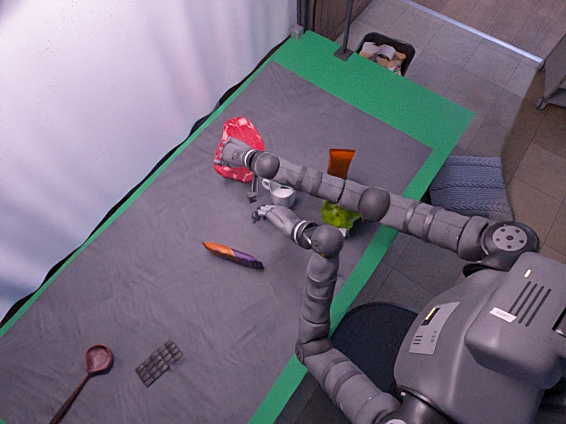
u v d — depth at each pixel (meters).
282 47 1.475
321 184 0.944
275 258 1.116
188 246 1.137
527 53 2.496
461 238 0.781
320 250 0.764
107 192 1.136
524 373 0.426
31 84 0.760
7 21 0.657
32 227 0.956
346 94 1.370
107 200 1.159
